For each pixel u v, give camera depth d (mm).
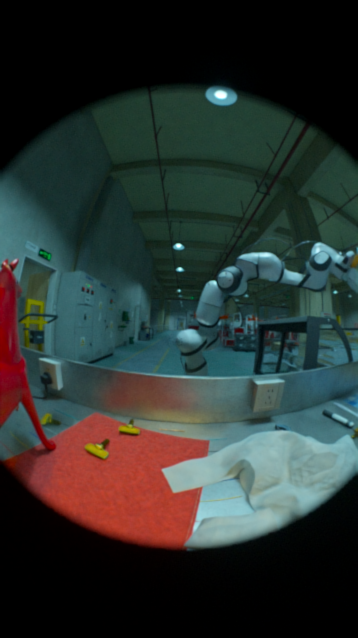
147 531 57
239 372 3803
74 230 3017
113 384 389
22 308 2953
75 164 2012
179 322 38896
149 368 3868
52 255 2477
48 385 359
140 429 327
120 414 384
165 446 272
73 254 3216
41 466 105
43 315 1039
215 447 275
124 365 3880
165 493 140
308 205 3375
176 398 388
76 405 373
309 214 3349
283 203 4081
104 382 389
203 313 738
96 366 395
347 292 12027
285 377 389
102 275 4946
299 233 3579
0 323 108
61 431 234
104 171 3315
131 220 6772
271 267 562
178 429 350
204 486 161
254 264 596
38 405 290
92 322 3514
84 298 3103
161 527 68
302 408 382
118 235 5696
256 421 371
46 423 230
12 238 1315
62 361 392
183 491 147
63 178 1914
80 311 2982
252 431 324
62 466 134
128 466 193
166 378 391
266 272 583
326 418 285
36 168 1061
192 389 389
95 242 4143
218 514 94
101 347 4002
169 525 73
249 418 383
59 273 2823
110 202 4396
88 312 3312
